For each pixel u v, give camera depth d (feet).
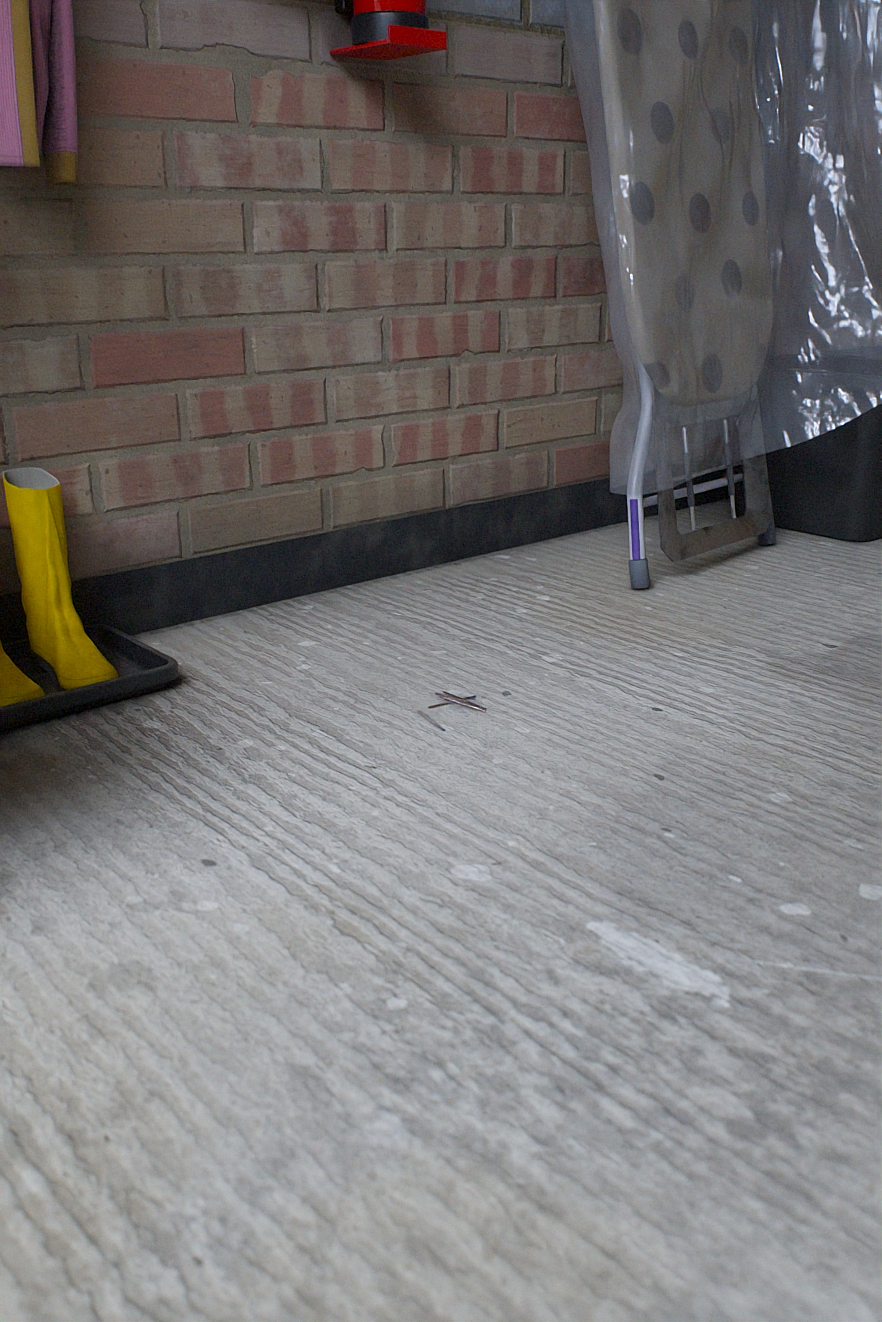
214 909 2.986
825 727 4.047
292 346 5.204
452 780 3.679
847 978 2.689
